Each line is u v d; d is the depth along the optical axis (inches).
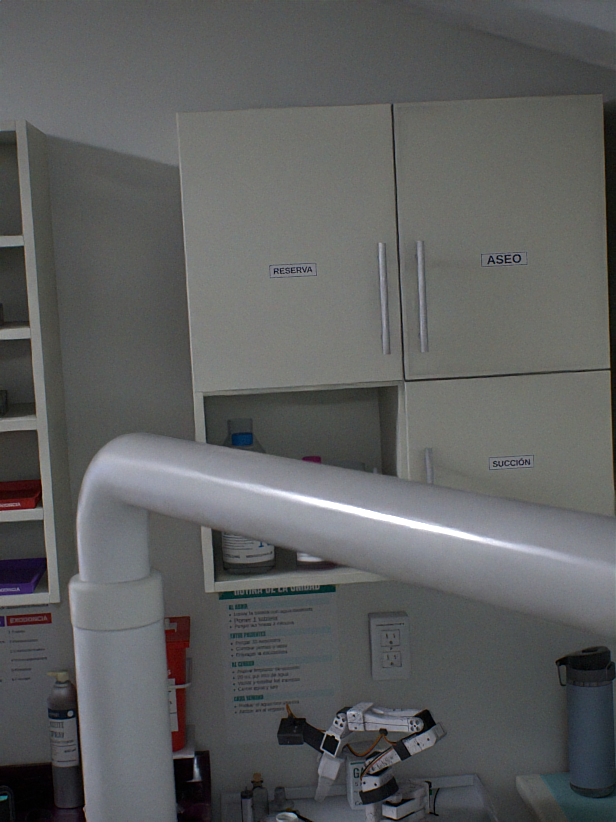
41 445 88.82
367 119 87.44
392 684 103.51
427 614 103.15
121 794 36.97
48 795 100.62
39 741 102.10
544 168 88.53
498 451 90.20
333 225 87.97
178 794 98.34
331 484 27.47
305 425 100.76
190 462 31.95
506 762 104.74
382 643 101.33
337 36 98.40
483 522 23.56
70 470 100.23
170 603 101.73
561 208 88.86
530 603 22.55
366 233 88.17
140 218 98.75
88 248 98.71
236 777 103.41
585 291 89.52
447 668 103.68
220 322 88.10
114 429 100.15
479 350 89.43
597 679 98.06
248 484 29.64
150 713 37.04
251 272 87.92
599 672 98.07
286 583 90.84
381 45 98.68
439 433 89.81
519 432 90.16
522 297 89.28
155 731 37.19
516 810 105.18
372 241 88.25
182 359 99.97
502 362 89.62
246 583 90.66
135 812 37.06
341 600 102.59
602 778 98.78
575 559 21.56
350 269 88.33
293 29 98.14
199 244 87.51
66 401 99.71
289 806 100.89
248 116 86.92
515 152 88.30
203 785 100.99
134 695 36.77
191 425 100.50
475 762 104.57
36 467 99.72
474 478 90.27
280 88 98.50
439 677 103.70
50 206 97.96
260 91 98.42
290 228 87.81
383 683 103.45
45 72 97.27
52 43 97.10
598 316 89.74
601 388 90.24
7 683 101.47
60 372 98.12
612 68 99.97
